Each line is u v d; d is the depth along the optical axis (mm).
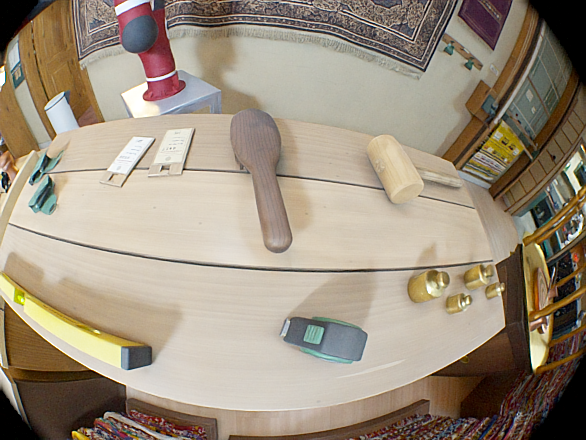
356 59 1072
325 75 1210
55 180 229
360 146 376
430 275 209
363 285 235
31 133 968
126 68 953
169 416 545
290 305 212
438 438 307
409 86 1180
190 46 952
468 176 1959
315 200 288
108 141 294
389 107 1386
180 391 143
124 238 214
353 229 274
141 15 256
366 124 1565
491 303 241
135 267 200
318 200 289
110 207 230
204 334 181
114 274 189
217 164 295
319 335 147
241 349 180
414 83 1146
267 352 183
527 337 227
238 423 650
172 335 173
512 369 263
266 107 1461
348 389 168
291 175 305
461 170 1906
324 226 269
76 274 172
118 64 895
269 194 215
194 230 238
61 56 725
